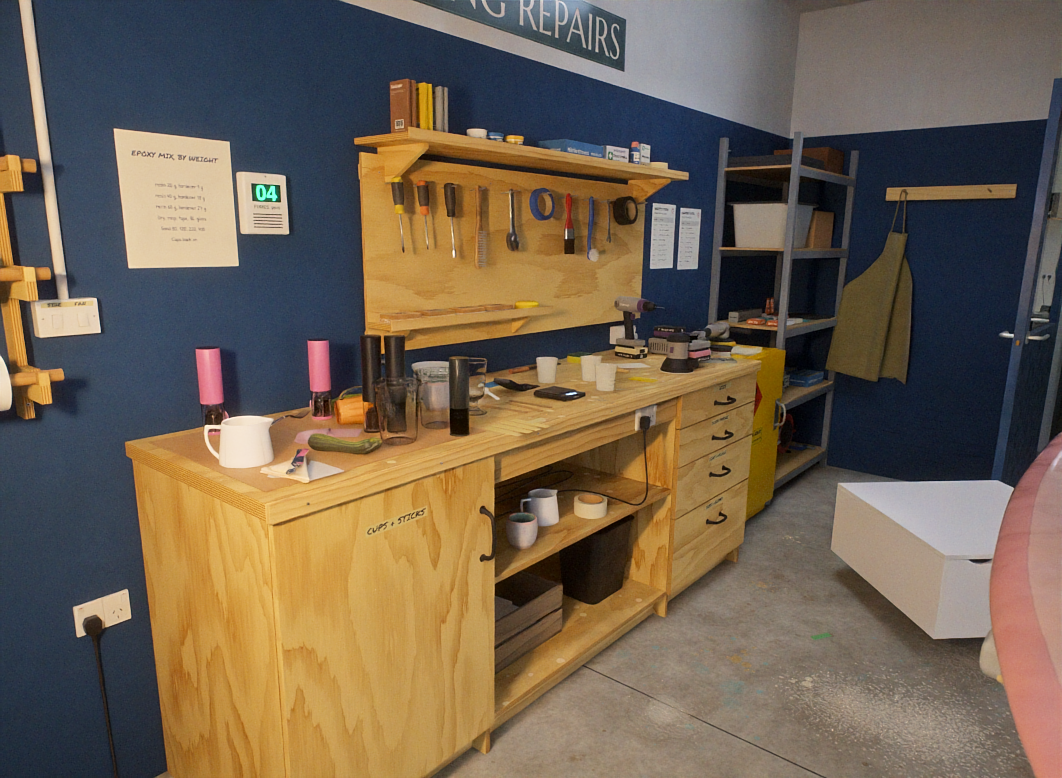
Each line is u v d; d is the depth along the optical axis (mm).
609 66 2886
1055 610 887
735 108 3775
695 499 2693
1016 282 3765
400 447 1652
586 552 2496
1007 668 795
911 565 2476
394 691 1625
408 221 2184
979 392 3952
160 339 1706
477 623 1816
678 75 3298
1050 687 730
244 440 1481
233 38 1733
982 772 1915
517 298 2621
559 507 2378
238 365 1866
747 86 3844
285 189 1857
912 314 4101
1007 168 3711
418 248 2230
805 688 2266
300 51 1869
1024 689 741
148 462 1608
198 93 1689
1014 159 3687
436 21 2192
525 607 2198
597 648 2432
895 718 2128
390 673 1607
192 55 1667
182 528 1572
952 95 3812
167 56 1626
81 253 1552
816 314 4344
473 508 1740
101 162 1556
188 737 1745
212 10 1686
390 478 1507
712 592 2878
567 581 2586
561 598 2344
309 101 1909
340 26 1947
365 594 1517
